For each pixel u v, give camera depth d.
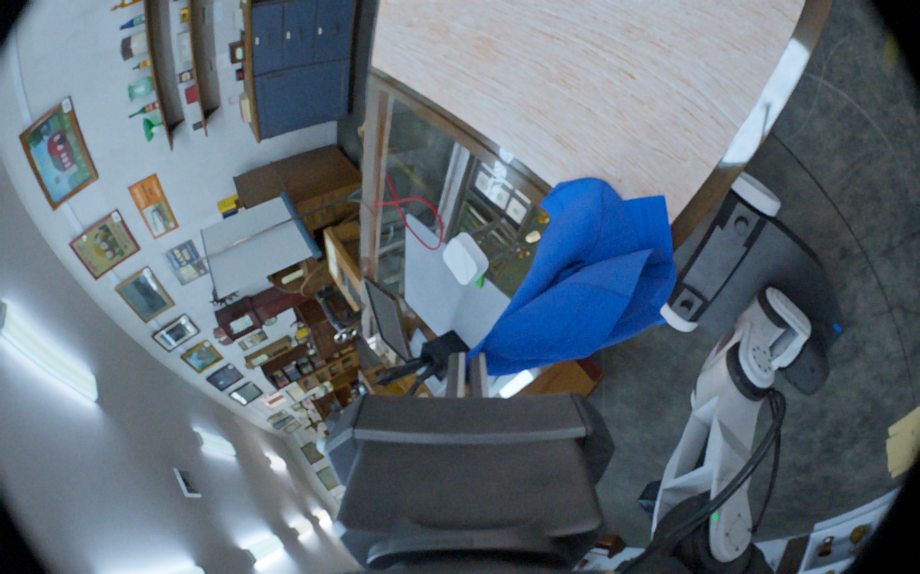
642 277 0.254
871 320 0.343
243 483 3.616
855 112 0.239
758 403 0.371
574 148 0.290
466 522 0.069
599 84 0.235
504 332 0.183
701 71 0.158
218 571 1.410
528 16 0.246
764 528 0.750
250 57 1.477
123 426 1.554
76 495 0.513
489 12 0.274
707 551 0.201
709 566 0.182
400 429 0.106
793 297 0.560
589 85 0.243
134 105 1.283
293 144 2.719
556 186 0.309
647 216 0.254
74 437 0.810
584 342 0.175
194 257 2.708
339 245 1.712
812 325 0.499
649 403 1.368
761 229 0.599
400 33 0.393
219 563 1.532
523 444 0.100
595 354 1.568
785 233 0.552
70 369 1.058
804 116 0.423
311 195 2.446
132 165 1.580
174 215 2.223
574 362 1.571
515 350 0.181
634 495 1.670
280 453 7.329
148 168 1.728
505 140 0.353
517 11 0.250
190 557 1.229
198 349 3.576
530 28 0.253
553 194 0.309
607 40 0.205
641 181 0.249
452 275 0.568
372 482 0.085
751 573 0.138
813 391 0.420
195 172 2.136
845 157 0.340
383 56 0.449
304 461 8.547
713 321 0.835
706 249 0.769
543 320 0.179
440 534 0.062
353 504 0.076
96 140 1.158
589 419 0.105
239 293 3.582
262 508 3.592
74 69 0.627
